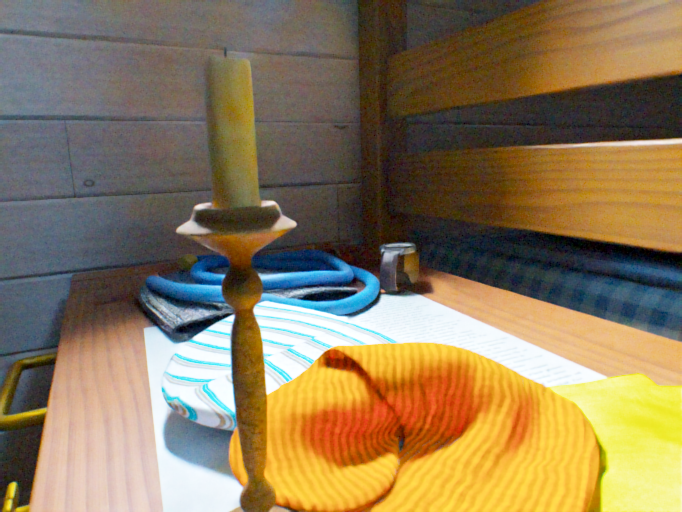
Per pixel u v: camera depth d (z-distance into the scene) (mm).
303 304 463
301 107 909
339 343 334
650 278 595
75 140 747
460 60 704
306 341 340
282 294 502
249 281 169
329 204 968
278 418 245
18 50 696
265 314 395
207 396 274
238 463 224
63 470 255
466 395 264
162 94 795
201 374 300
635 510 194
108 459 264
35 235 742
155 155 804
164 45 789
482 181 693
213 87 154
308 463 233
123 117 775
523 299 540
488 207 689
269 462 226
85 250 778
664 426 254
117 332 467
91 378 366
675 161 459
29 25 697
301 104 908
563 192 575
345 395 258
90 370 381
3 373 751
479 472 230
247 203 162
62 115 734
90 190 768
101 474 251
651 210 485
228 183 160
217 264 630
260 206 160
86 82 742
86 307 554
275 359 315
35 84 712
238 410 179
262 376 179
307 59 900
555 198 586
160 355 406
